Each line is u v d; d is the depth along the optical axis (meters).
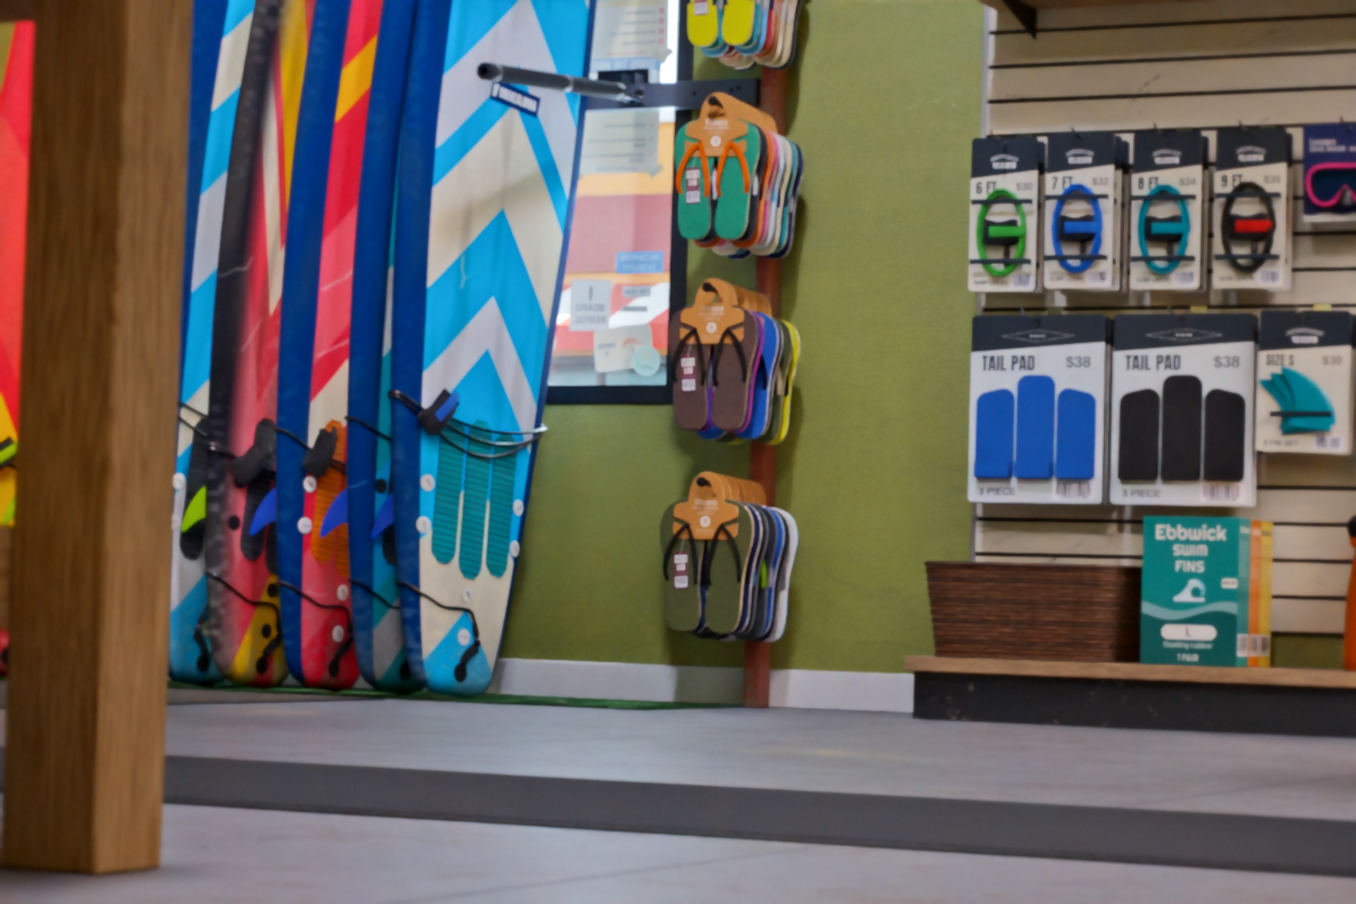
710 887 2.534
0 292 7.627
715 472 7.510
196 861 2.633
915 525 7.297
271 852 2.750
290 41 7.434
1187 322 6.931
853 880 2.643
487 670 7.226
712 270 7.543
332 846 2.837
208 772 3.880
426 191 7.174
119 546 2.498
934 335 7.304
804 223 7.452
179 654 7.413
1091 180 6.989
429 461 7.128
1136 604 6.859
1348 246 6.903
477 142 7.288
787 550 7.258
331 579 7.340
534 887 2.486
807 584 7.398
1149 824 3.426
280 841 2.877
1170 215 6.948
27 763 2.504
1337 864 2.925
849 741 5.548
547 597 7.674
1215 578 6.640
